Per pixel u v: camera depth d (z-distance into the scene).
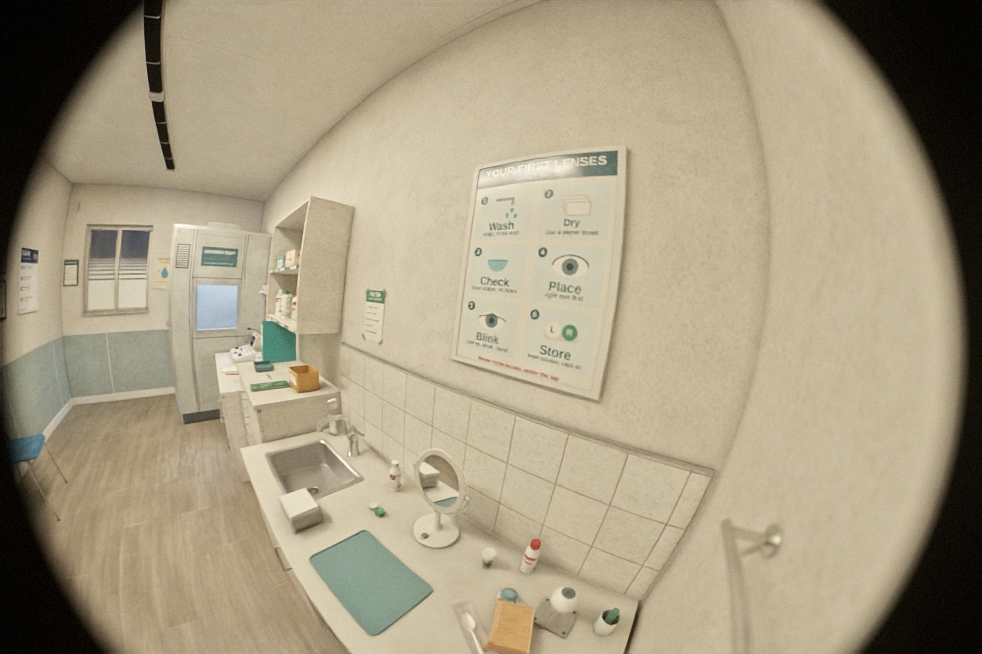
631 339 0.535
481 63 0.689
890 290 0.065
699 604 0.243
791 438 0.206
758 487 0.250
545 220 0.616
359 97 1.153
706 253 0.425
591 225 0.552
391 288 1.002
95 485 0.606
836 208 0.127
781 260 0.292
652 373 0.512
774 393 0.282
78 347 1.044
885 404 0.066
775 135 0.234
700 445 0.450
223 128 1.109
